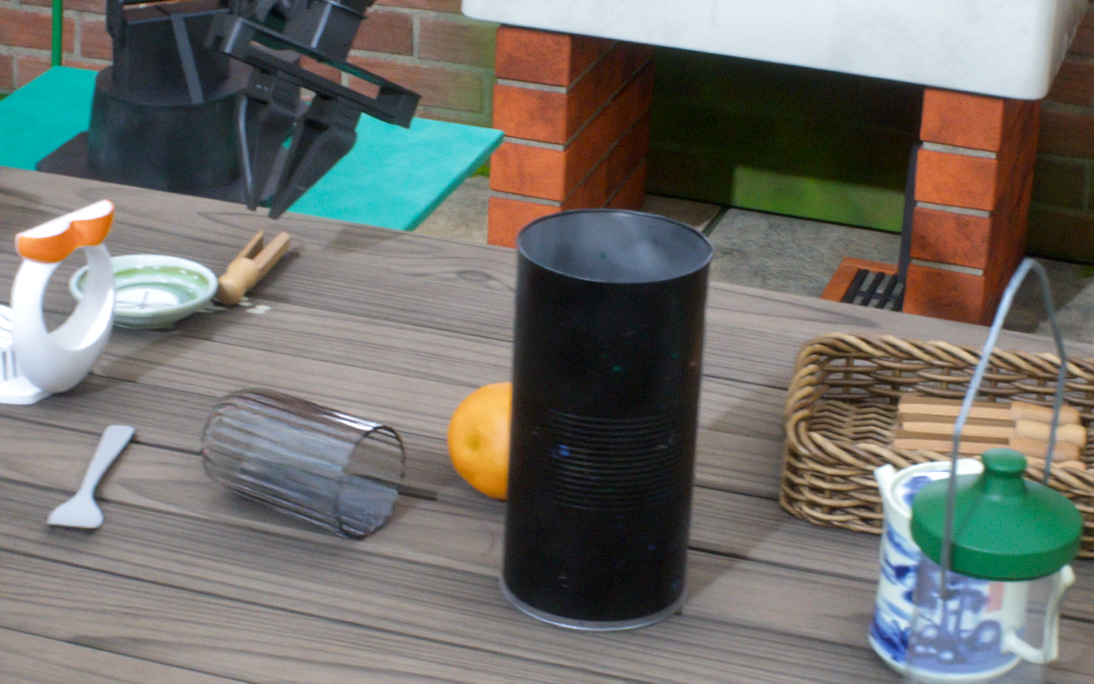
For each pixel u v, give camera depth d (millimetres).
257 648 1445
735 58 4024
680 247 1478
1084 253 3976
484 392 1594
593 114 3750
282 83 1830
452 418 1604
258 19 1900
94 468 1607
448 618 1483
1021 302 3834
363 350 1795
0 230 1954
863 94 3991
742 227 4039
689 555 1565
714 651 1464
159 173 2199
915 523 1238
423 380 1757
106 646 1442
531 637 1469
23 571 1506
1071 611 1524
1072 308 3824
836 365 1808
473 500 1613
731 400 1754
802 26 3448
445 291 1889
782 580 1542
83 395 1713
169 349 1782
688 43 3502
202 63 2226
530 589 1483
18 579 1498
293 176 1863
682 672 1443
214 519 1577
